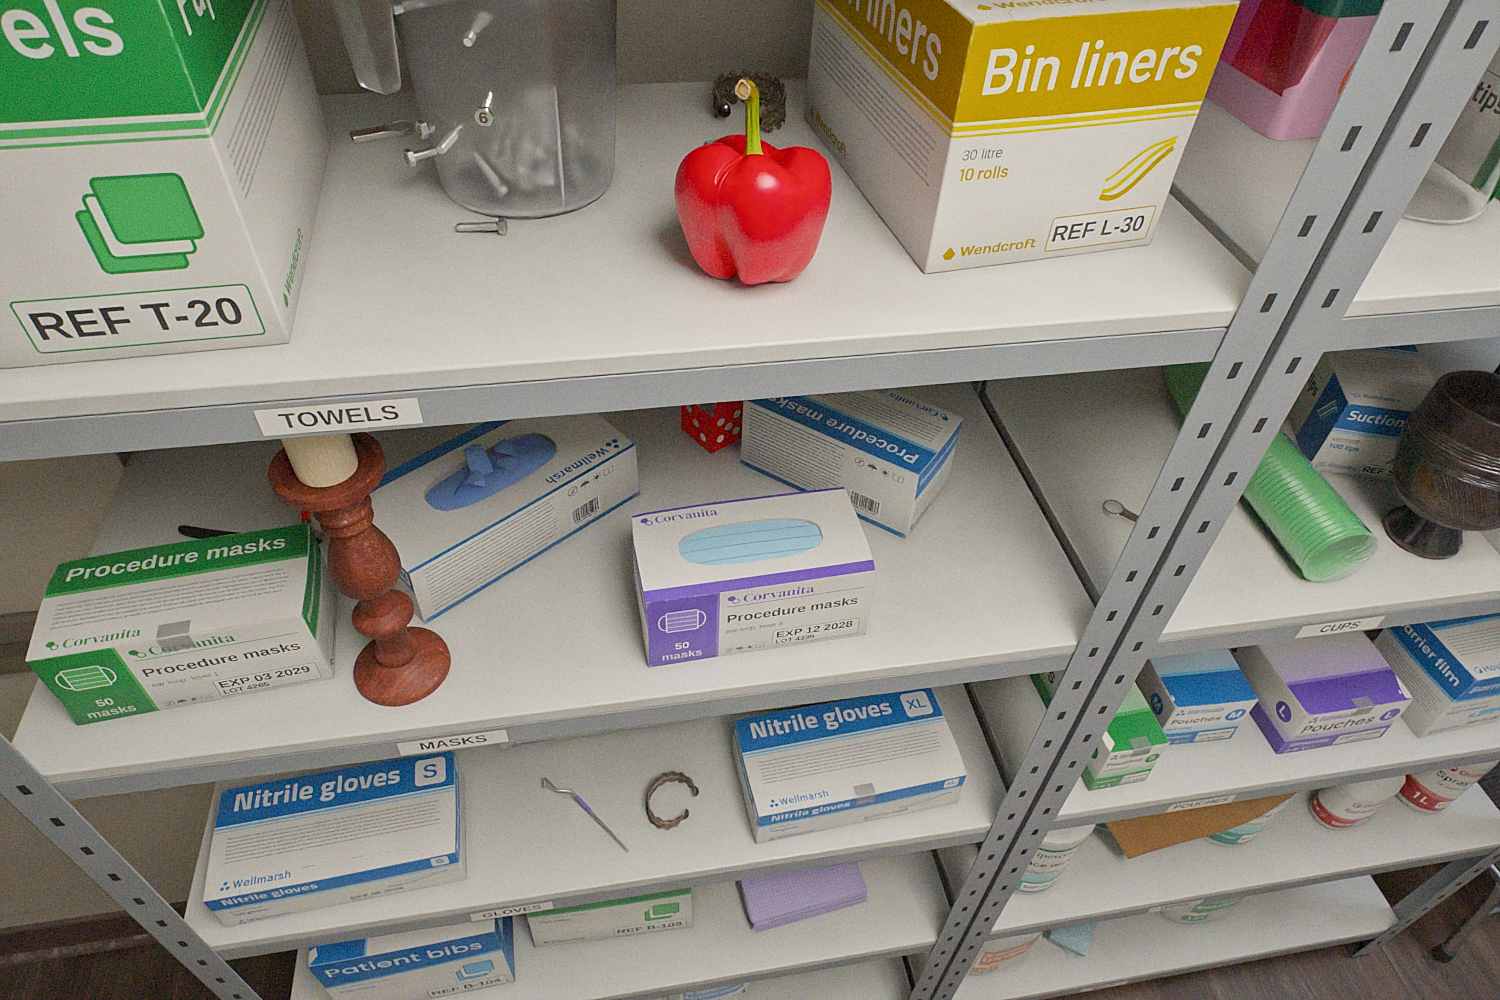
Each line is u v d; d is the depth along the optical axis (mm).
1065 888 1359
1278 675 1117
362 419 524
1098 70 526
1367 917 1687
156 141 434
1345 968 1750
